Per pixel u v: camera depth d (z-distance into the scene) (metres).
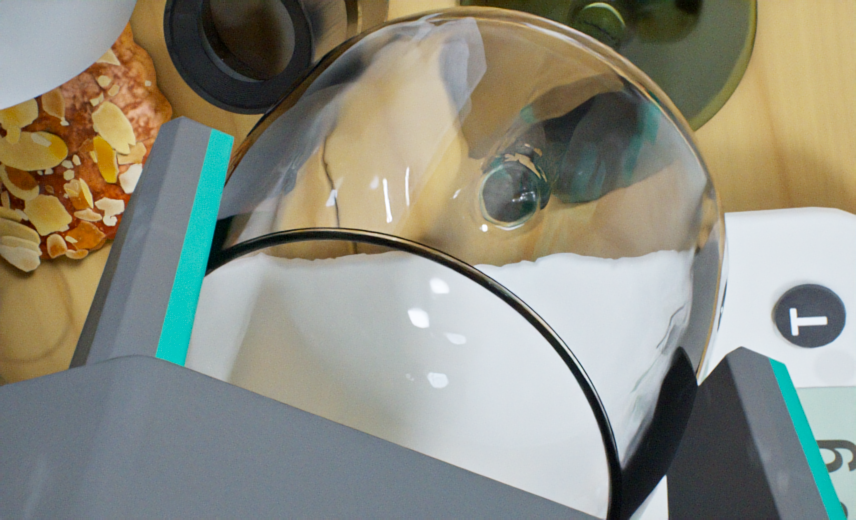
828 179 0.358
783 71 0.348
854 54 0.341
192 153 0.169
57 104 0.393
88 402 0.115
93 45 0.255
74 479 0.108
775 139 0.357
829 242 0.346
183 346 0.138
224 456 0.114
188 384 0.118
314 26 0.328
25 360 0.460
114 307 0.140
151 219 0.153
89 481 0.107
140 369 0.117
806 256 0.349
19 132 0.398
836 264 0.348
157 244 0.150
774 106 0.353
